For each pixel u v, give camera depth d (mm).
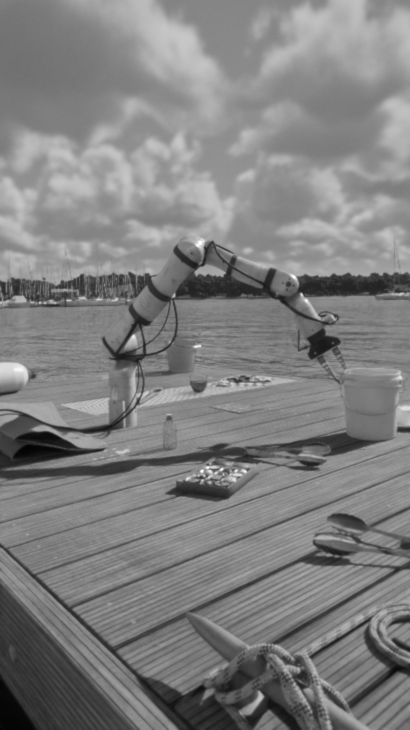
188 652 672
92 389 2719
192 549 948
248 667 563
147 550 948
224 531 1019
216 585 827
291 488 1241
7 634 839
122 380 1853
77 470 1409
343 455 1491
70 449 1536
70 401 2400
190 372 3287
